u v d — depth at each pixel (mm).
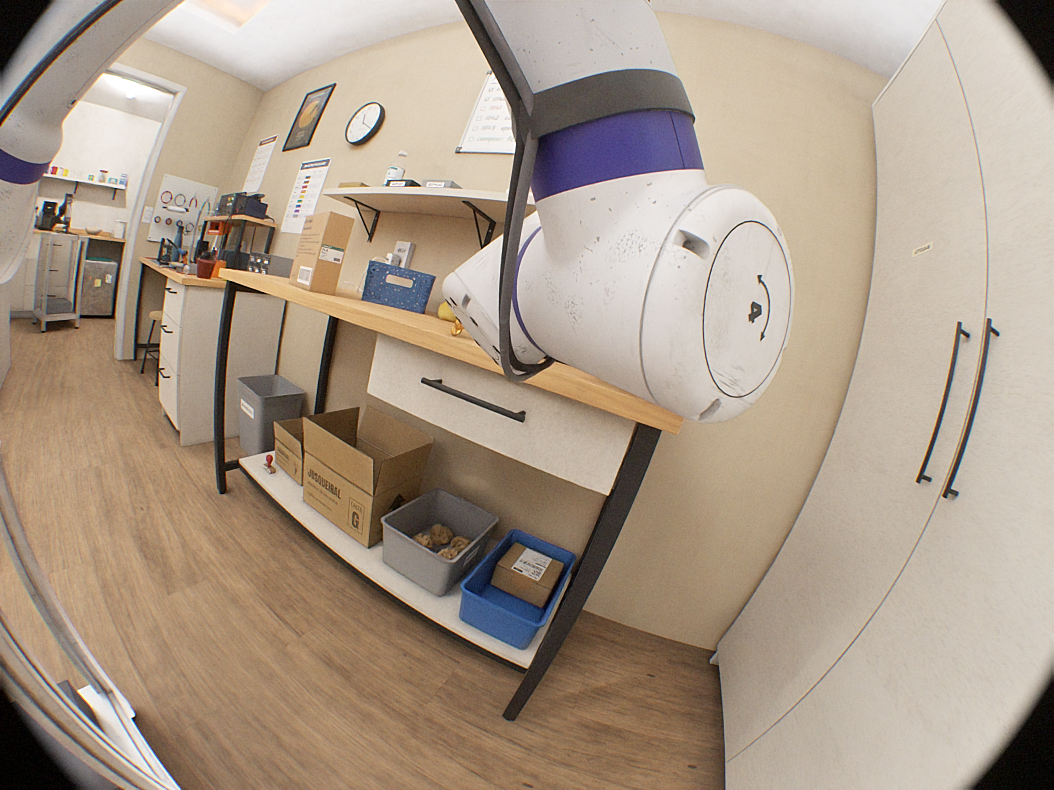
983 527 185
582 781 467
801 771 239
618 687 789
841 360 800
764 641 660
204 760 218
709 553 975
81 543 429
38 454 488
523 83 105
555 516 1154
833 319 802
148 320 1713
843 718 254
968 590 166
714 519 968
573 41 94
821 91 692
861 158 684
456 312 284
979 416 252
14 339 756
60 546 352
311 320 1528
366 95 1373
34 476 413
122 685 225
